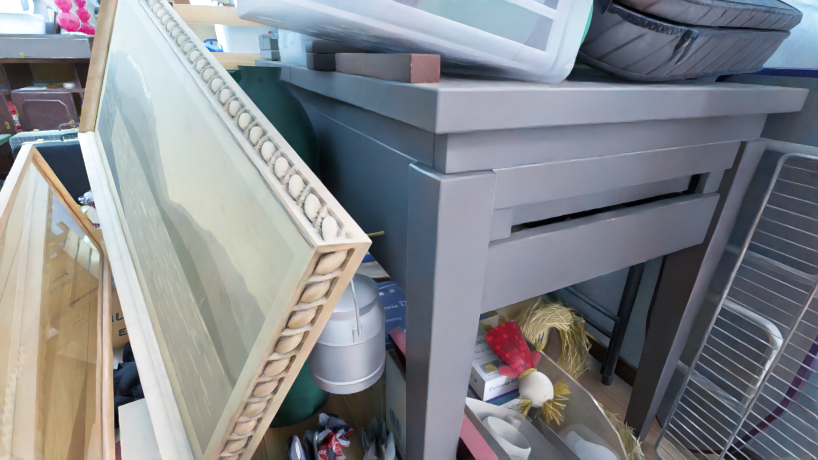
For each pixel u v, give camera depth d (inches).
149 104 34.96
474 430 20.93
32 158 38.15
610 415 36.07
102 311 38.46
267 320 20.21
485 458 19.60
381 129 18.75
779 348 24.99
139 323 32.95
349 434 32.88
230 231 23.30
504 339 31.44
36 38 85.33
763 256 26.12
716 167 23.19
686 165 21.54
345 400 39.49
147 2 32.67
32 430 21.67
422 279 16.53
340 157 25.66
